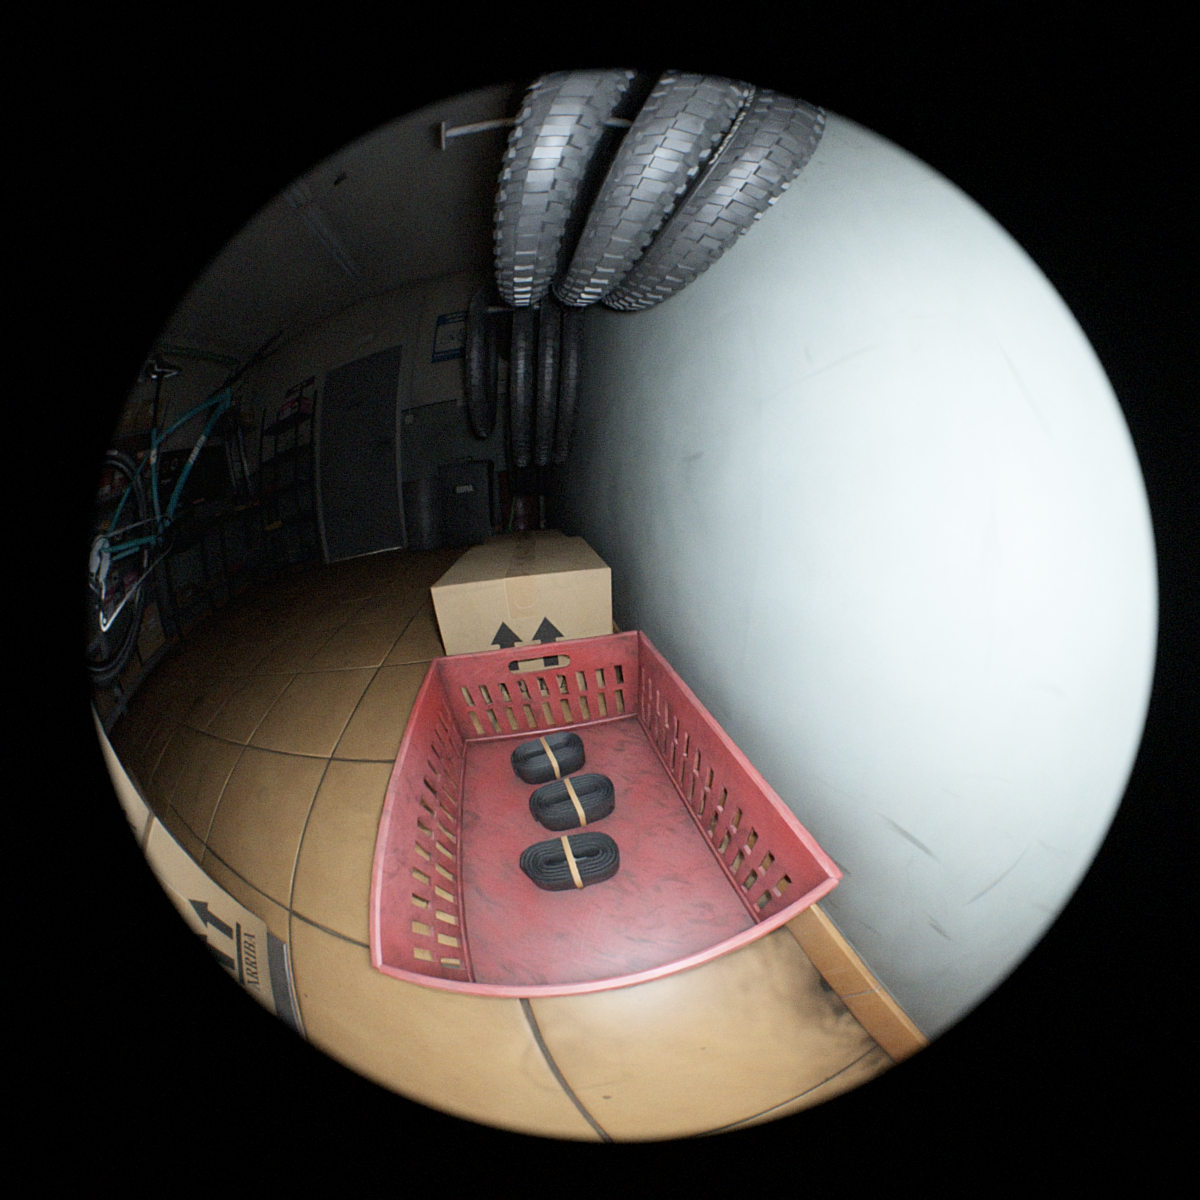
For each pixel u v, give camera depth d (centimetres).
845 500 14.9
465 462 196.7
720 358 22.2
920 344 5.8
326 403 164.4
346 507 215.0
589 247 10.6
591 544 89.0
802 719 20.4
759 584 24.5
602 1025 7.5
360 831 24.6
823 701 18.4
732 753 24.0
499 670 42.1
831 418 14.1
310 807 23.9
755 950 14.8
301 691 49.6
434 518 218.3
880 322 7.3
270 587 161.0
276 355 92.0
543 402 57.2
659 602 46.1
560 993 6.2
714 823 32.3
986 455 5.2
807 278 9.7
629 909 21.8
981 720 6.6
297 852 15.0
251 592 154.2
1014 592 5.1
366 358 163.4
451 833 26.9
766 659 24.5
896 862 9.2
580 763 41.2
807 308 11.5
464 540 220.2
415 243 78.9
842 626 16.6
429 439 223.2
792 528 19.9
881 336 7.9
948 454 7.5
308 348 118.4
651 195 5.2
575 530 114.8
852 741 15.5
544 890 23.7
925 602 10.6
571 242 23.9
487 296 43.5
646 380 38.0
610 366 51.7
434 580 136.9
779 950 13.8
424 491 205.4
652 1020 8.0
